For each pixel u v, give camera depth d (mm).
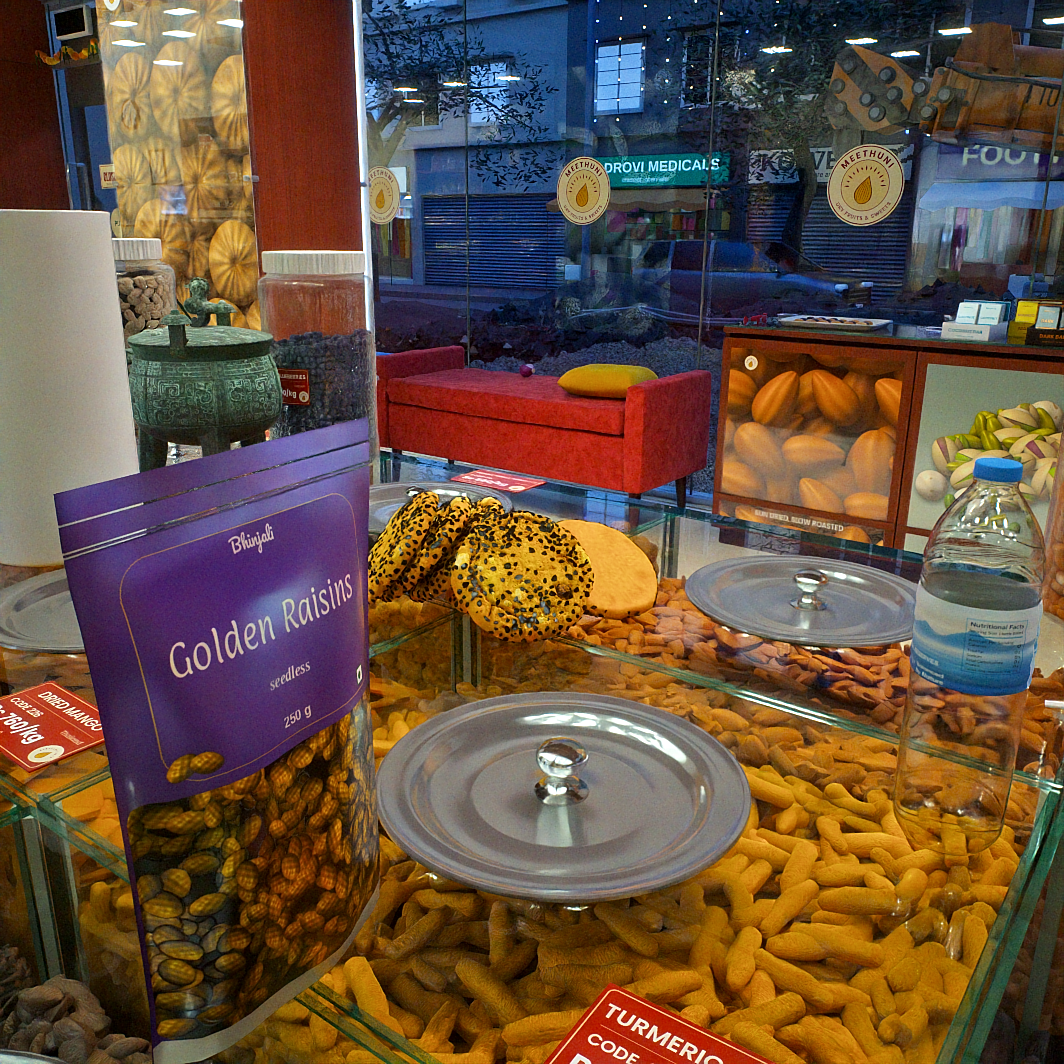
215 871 306
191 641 292
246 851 311
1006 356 3387
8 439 760
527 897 401
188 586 292
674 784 503
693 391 3921
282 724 320
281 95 3177
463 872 417
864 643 651
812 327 3439
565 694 576
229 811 305
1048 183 3250
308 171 3320
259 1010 334
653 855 445
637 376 3896
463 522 695
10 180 6471
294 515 332
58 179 6721
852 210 3648
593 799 485
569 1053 326
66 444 773
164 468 284
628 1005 347
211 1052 324
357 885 360
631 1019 340
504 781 502
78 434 777
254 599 311
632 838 457
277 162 3212
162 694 286
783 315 3712
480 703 565
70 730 533
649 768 518
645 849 450
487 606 651
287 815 324
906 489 3281
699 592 744
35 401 755
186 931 308
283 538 326
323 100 3315
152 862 299
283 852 325
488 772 511
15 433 759
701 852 432
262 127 3141
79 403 772
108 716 280
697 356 4179
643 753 533
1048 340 2939
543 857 443
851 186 3630
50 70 6545
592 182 4283
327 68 3304
